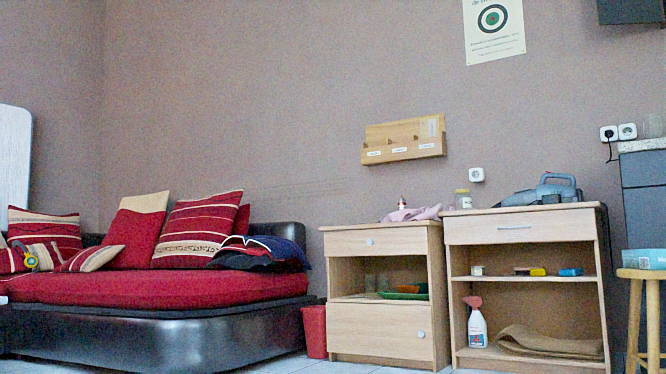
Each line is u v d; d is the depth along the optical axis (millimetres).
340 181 2969
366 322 2309
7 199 3426
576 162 2301
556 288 2283
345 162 2963
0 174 3398
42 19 3946
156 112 3932
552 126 2371
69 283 2452
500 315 2401
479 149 2546
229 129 3493
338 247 2427
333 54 3084
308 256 3039
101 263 2950
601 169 2244
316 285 2989
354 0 3039
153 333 2085
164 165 3822
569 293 2252
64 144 4005
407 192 2734
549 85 2396
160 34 3999
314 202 3054
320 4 3174
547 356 2034
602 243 2135
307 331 2520
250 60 3450
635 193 1788
